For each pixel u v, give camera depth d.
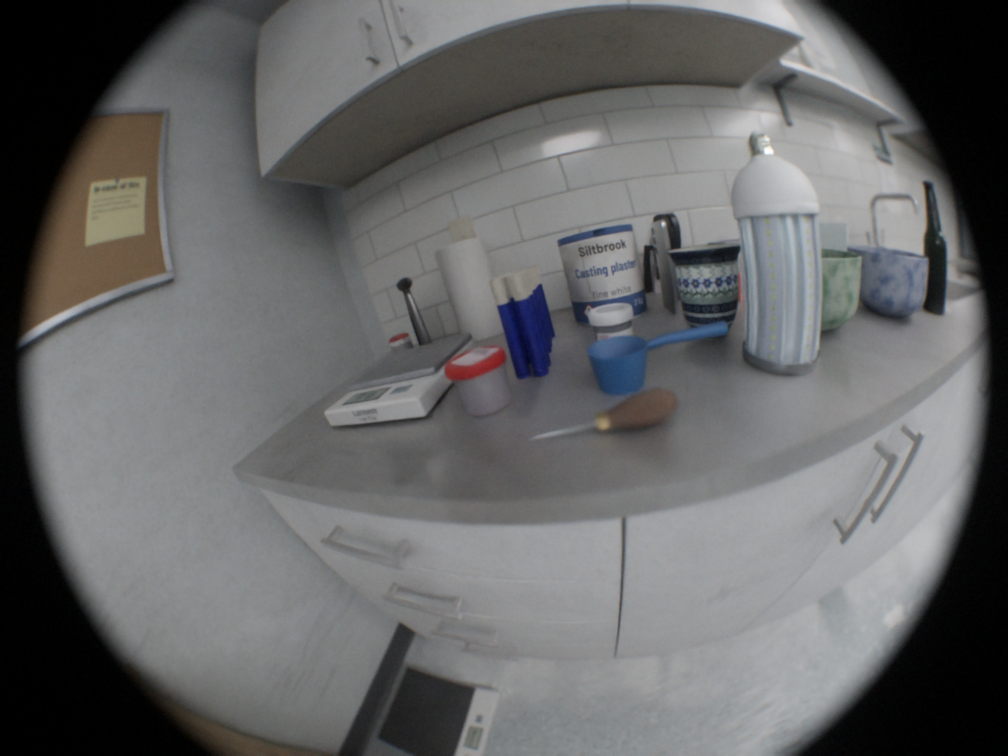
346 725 0.250
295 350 0.613
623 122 0.480
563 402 0.270
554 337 0.488
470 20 0.218
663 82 0.393
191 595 0.174
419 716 0.358
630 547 0.201
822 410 0.119
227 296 0.422
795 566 0.190
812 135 0.284
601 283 0.439
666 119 0.445
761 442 0.131
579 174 0.566
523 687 0.459
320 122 0.334
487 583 0.279
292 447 0.347
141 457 0.188
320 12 0.181
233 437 0.404
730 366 0.224
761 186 0.130
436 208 0.669
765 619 0.288
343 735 0.213
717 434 0.157
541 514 0.171
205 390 0.357
